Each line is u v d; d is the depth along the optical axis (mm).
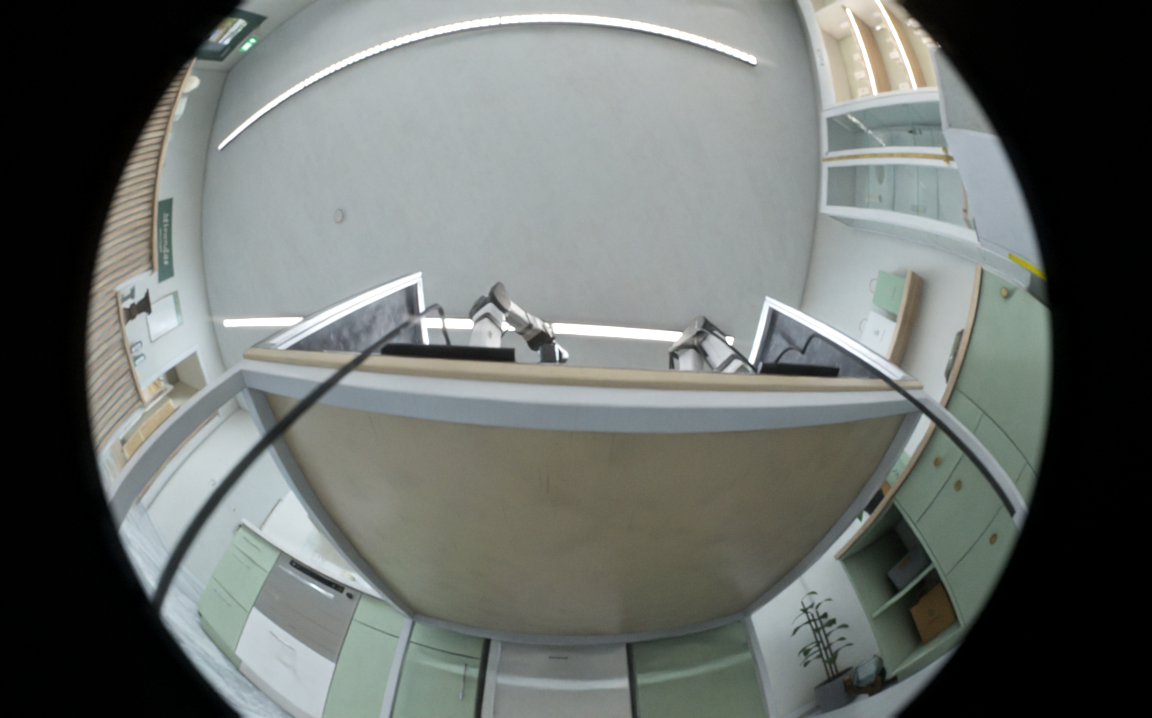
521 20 1027
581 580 516
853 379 338
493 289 717
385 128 1356
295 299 1846
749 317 1937
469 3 920
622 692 603
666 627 757
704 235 1708
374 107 1265
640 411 286
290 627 486
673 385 313
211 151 913
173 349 1166
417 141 1428
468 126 1413
